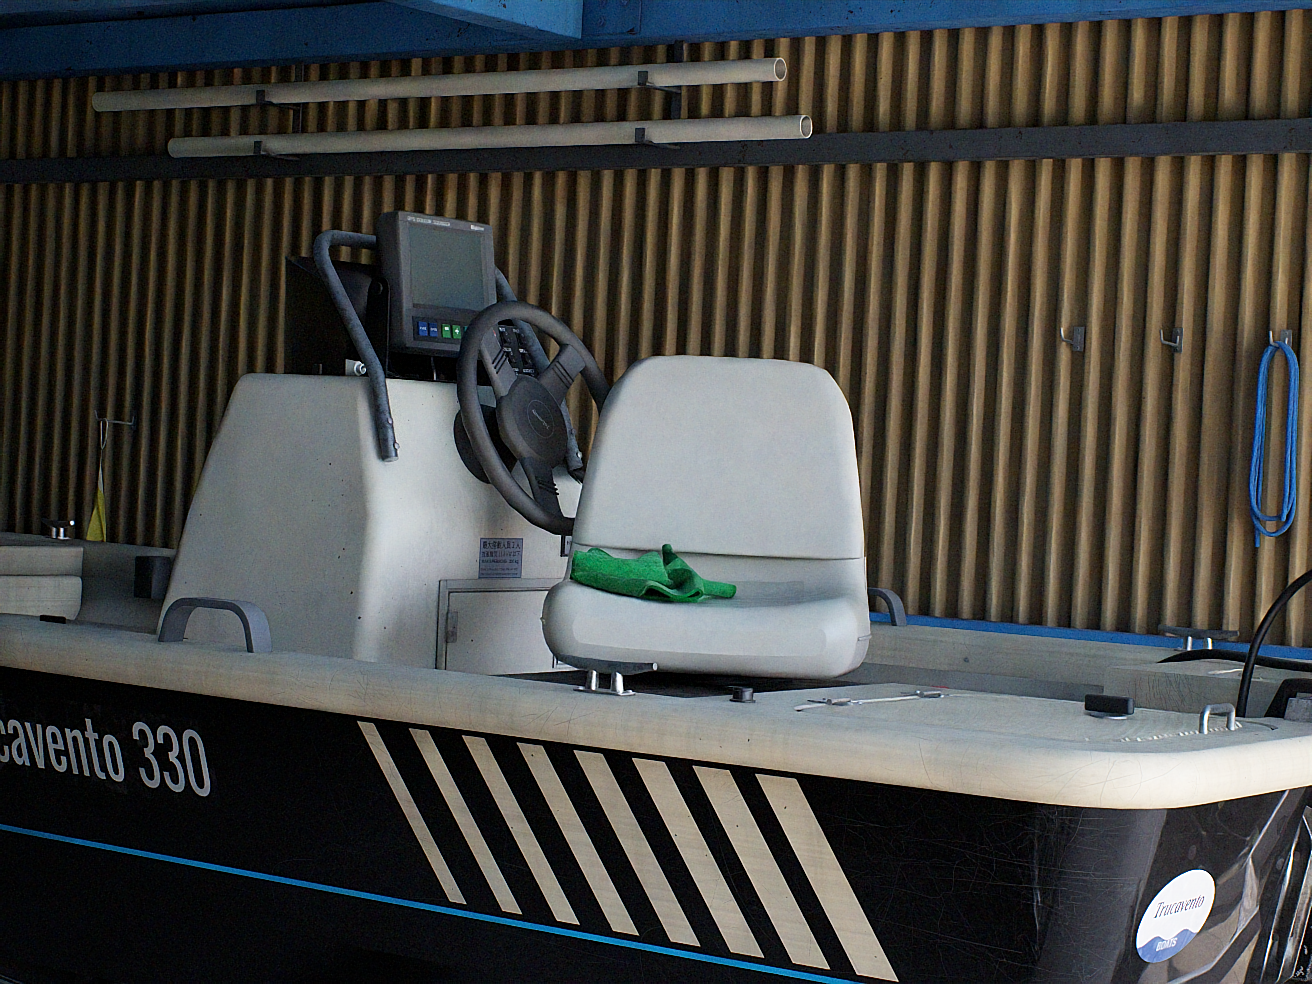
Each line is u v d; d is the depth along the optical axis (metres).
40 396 7.194
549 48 6.209
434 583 3.958
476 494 4.047
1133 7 5.317
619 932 3.029
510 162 6.255
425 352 4.074
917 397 5.686
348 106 6.599
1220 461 5.319
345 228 6.602
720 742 2.823
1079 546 5.468
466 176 6.386
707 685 3.638
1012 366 5.580
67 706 3.489
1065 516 5.507
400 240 4.032
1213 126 5.275
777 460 3.893
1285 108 5.240
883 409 5.753
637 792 2.957
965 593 5.615
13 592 5.185
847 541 3.846
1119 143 5.387
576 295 6.198
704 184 6.015
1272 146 5.206
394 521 3.881
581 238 6.198
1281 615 5.242
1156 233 5.387
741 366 3.980
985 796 2.697
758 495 3.874
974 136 5.572
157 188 6.970
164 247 6.967
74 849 3.564
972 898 2.737
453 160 6.351
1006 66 5.605
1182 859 2.768
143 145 7.007
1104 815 2.653
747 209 5.938
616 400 3.952
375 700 3.100
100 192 7.078
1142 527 5.392
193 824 3.409
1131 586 5.404
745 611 3.536
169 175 6.874
